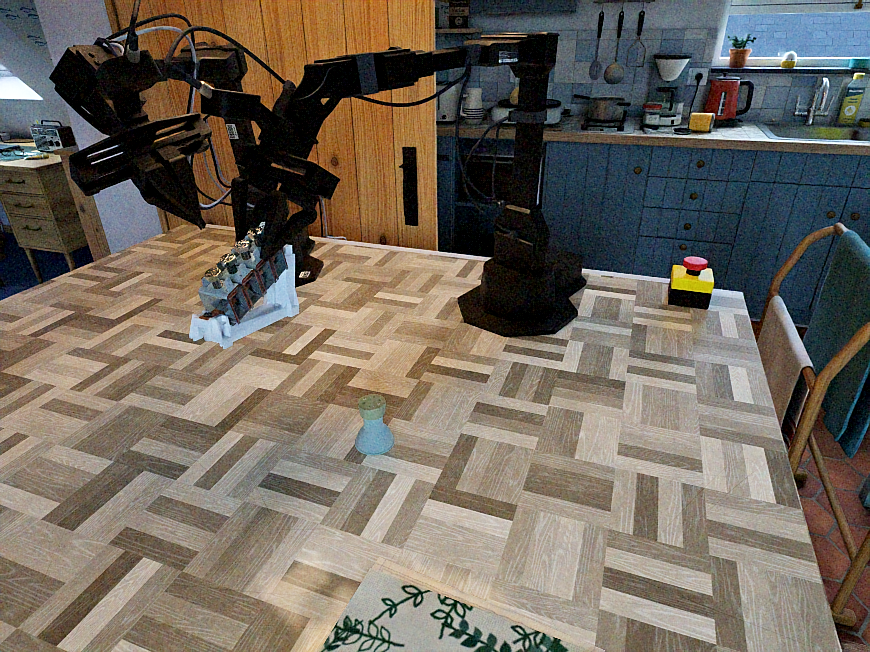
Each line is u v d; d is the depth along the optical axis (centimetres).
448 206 309.3
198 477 64.5
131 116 58.1
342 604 50.0
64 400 78.4
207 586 51.8
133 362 87.1
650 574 52.3
